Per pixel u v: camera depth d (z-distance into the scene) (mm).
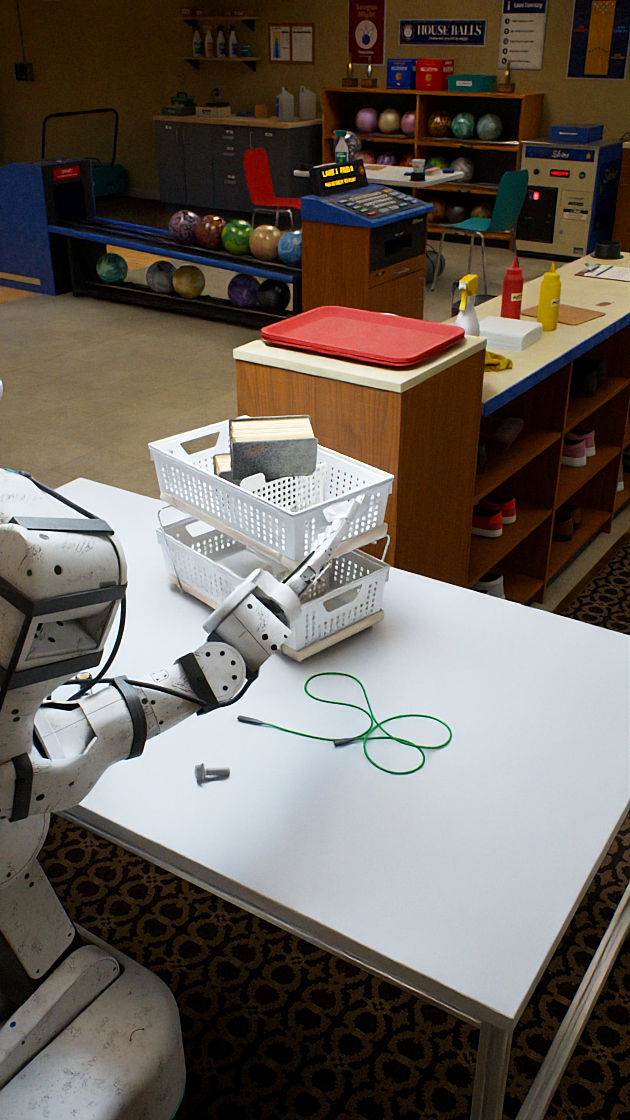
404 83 8601
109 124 10973
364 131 9042
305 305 5900
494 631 1906
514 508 3133
